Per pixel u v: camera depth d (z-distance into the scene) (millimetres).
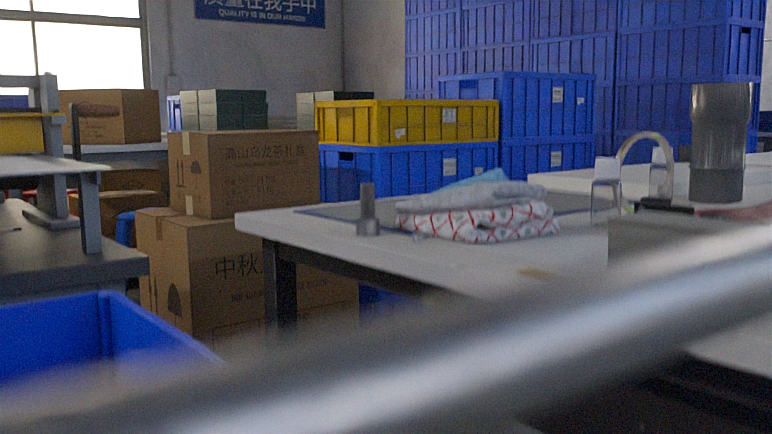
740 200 1163
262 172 2220
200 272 2049
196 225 2026
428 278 747
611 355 145
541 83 2891
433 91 5003
